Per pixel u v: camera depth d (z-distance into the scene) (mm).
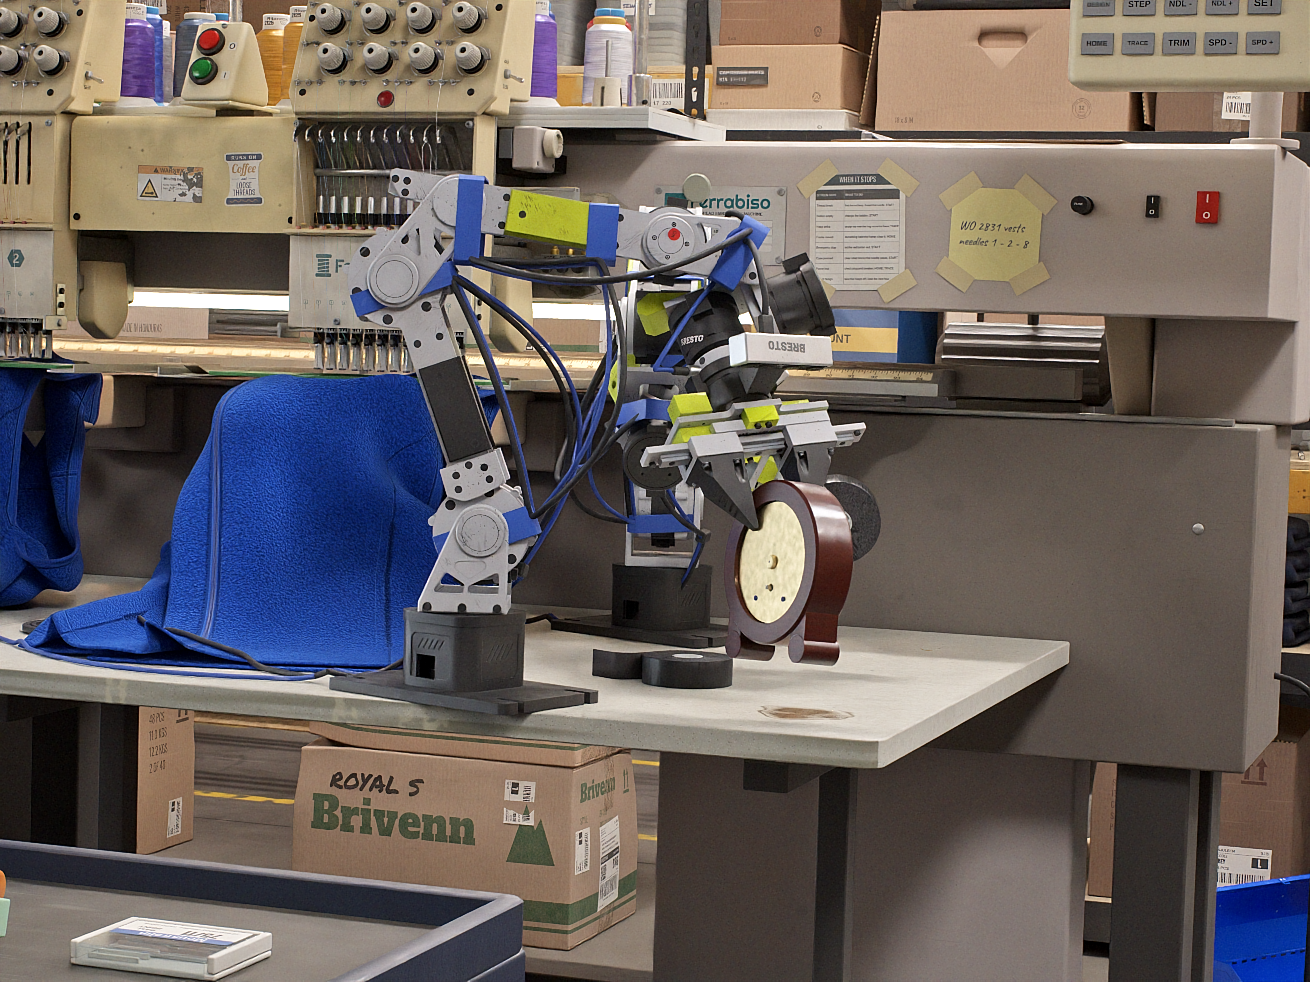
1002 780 3044
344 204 2827
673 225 2262
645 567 2798
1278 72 2441
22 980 732
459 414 2278
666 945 3192
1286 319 2834
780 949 3144
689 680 2419
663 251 2263
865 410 2982
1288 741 4592
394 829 4695
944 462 2942
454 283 2269
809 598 2134
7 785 3419
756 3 4862
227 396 2714
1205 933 3080
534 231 2268
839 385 2900
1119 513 2879
